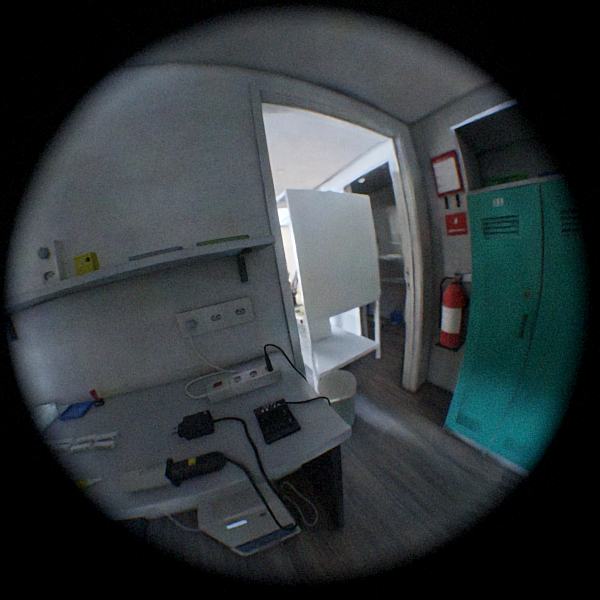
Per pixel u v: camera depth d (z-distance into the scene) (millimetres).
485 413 611
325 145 1262
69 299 371
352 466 840
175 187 489
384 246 2750
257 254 643
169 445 292
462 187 807
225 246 412
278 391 471
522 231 413
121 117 346
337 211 1411
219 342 620
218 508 378
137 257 352
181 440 310
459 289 945
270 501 411
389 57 439
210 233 564
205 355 602
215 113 489
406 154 941
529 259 412
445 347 1050
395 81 579
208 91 455
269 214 630
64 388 362
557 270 325
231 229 592
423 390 1294
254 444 300
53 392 338
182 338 562
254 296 657
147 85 350
